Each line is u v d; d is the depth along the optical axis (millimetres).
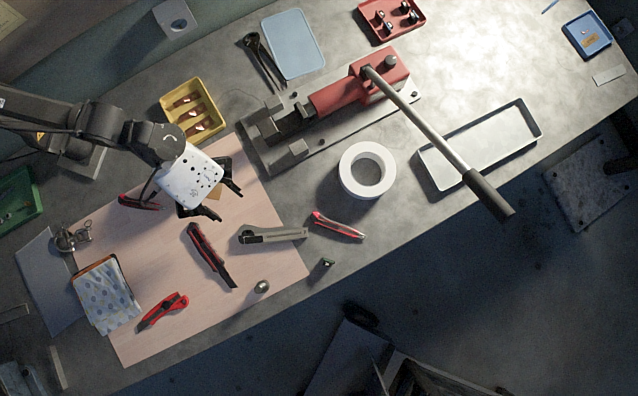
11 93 431
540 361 1589
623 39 1460
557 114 848
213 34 889
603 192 1671
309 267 798
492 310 1635
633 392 1540
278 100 804
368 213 815
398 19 886
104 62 775
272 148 828
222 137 846
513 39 881
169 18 707
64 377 754
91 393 752
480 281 1658
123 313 775
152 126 474
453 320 1632
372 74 717
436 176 822
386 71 766
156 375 1601
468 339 1616
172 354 769
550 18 892
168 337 773
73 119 449
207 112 852
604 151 1705
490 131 838
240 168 832
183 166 579
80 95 826
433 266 1673
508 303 1639
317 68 869
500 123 841
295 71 868
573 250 1672
